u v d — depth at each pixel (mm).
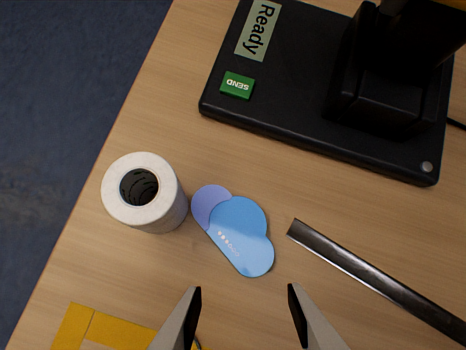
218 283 236
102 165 255
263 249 233
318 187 263
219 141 268
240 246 233
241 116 255
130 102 272
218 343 224
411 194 267
